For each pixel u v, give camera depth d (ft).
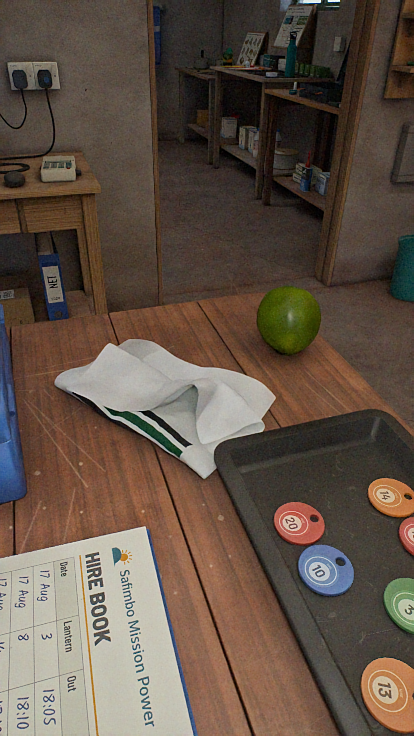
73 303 7.295
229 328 2.018
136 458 1.416
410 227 9.118
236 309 2.151
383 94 7.547
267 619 1.043
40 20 5.758
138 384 1.640
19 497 1.278
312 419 1.568
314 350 1.896
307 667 0.967
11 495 1.264
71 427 1.517
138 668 0.926
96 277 5.896
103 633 0.978
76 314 7.029
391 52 7.231
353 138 7.788
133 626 0.990
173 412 1.528
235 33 17.368
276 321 1.751
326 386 1.711
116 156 6.845
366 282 9.438
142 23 6.086
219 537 1.206
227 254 10.427
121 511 1.264
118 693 0.891
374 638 1.005
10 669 0.920
